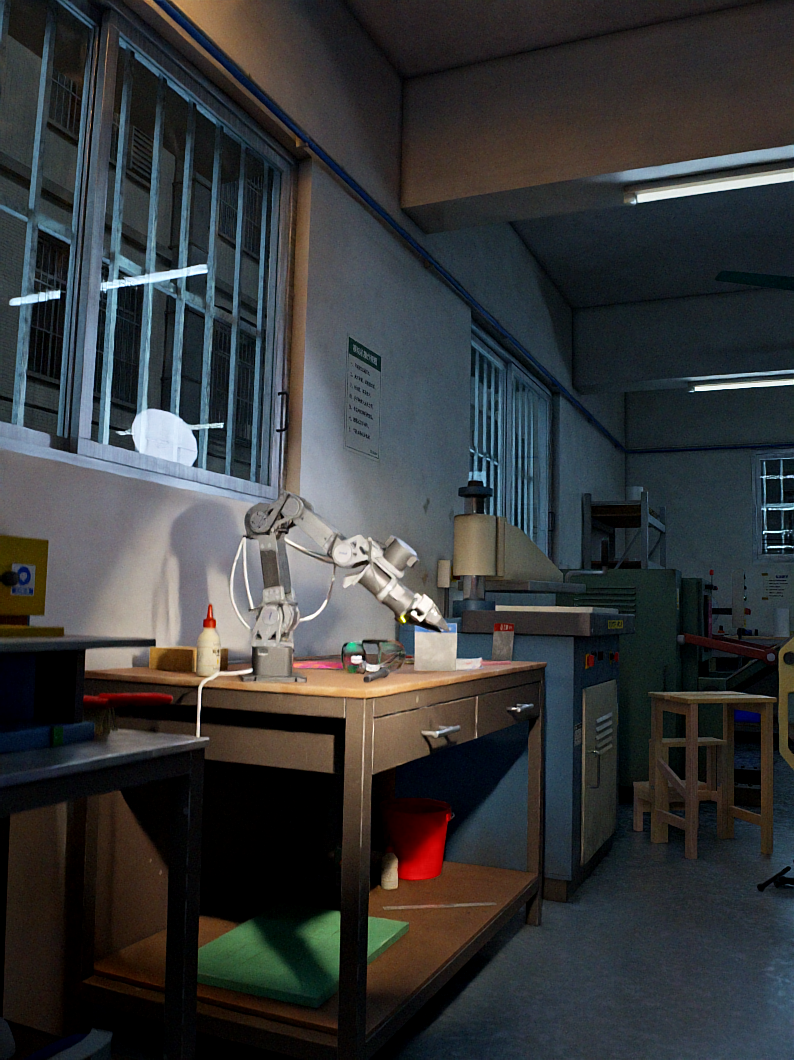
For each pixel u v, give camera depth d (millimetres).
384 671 1969
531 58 3493
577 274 5829
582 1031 2014
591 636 3002
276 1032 1671
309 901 2420
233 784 2451
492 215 3708
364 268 3350
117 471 2183
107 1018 2015
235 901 2401
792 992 2230
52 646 1273
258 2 2701
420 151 3652
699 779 4677
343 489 3163
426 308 3908
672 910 2886
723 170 3263
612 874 3297
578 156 3374
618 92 3334
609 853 3597
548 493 5979
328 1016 1717
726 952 2512
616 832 3958
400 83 3696
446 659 2285
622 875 3285
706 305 6104
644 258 5532
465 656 3162
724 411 8028
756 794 4547
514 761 3053
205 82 2533
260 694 1757
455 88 3616
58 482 1939
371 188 3419
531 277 5491
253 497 2731
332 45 3144
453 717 2097
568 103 3411
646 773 4532
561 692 3012
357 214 3305
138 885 2086
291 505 1861
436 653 2287
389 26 3371
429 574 3879
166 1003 1484
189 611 2352
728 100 3164
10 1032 1524
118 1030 1958
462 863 2835
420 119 3667
